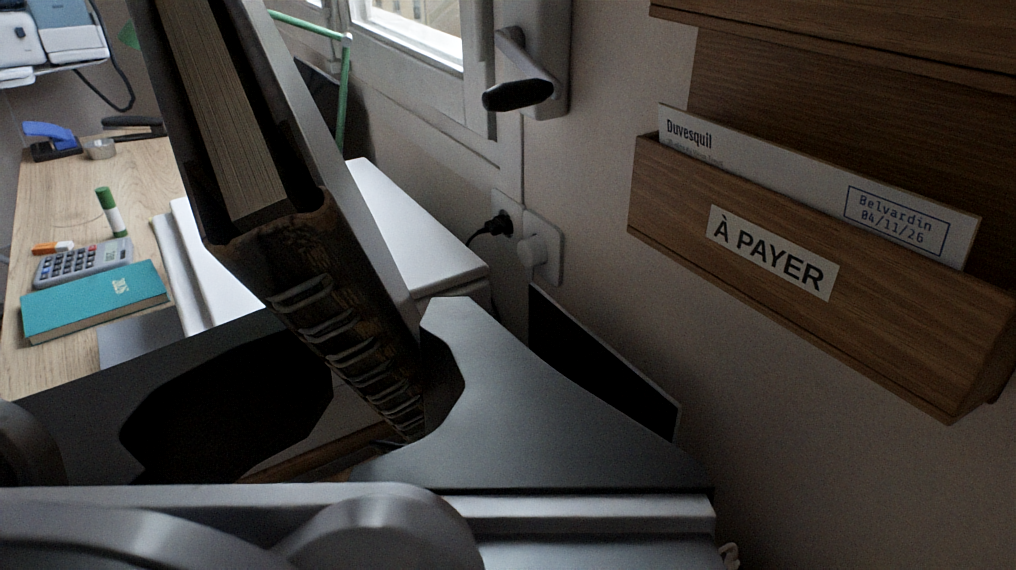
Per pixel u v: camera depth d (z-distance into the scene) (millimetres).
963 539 415
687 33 481
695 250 464
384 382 137
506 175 793
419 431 173
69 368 852
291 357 127
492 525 66
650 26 512
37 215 1249
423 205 1098
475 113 797
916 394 351
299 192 104
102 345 824
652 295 620
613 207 630
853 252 355
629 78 552
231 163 90
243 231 89
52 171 1438
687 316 585
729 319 539
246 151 91
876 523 472
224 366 113
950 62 285
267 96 90
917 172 360
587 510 67
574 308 760
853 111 381
